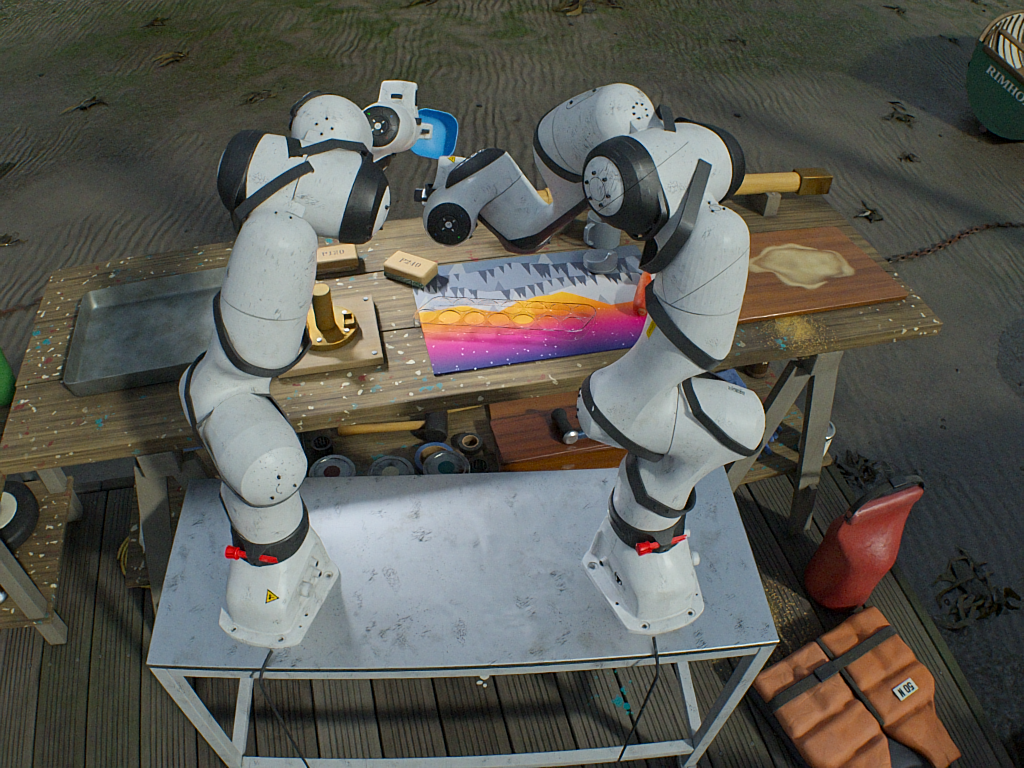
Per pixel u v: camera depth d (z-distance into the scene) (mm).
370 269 1641
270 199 861
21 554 1809
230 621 1122
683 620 1153
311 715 1700
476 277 1622
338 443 1978
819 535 2125
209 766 1583
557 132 947
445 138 1548
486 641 1130
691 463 1010
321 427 1342
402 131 1208
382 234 1745
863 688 1695
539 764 1452
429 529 1280
